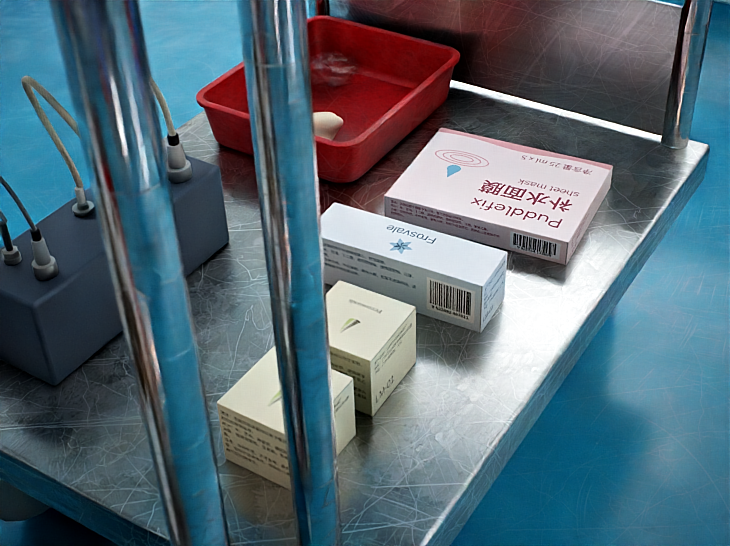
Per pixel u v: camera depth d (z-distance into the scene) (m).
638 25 0.956
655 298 1.138
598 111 1.025
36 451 0.723
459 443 0.717
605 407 1.016
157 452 0.412
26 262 0.761
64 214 0.806
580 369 1.057
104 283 0.778
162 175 0.343
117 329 0.808
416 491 0.687
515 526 0.911
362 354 0.711
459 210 0.886
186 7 1.731
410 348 0.762
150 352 0.378
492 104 1.066
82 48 0.306
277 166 0.430
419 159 0.949
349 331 0.729
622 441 0.982
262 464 0.691
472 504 0.712
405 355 0.758
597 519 0.915
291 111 0.416
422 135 1.024
